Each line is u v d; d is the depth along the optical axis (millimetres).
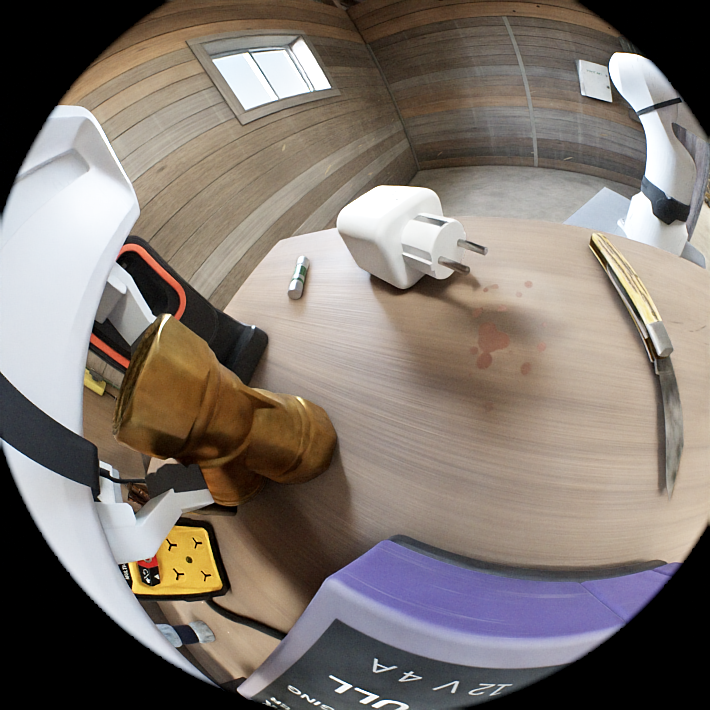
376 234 111
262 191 985
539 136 1424
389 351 128
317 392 130
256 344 167
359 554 68
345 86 1175
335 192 1468
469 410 92
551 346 90
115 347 72
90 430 186
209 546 74
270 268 267
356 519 80
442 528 66
